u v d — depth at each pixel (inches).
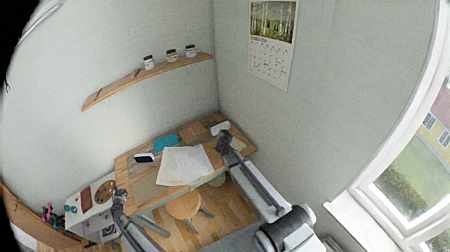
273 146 37.44
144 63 28.37
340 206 26.56
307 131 26.08
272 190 18.27
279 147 35.48
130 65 28.43
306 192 33.23
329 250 27.08
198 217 55.95
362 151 17.78
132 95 33.60
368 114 15.13
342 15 11.42
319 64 18.20
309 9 14.31
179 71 38.60
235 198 62.66
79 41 14.59
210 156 41.22
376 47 10.35
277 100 29.28
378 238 19.84
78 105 22.94
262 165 46.76
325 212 29.61
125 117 35.60
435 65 6.21
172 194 33.24
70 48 13.58
